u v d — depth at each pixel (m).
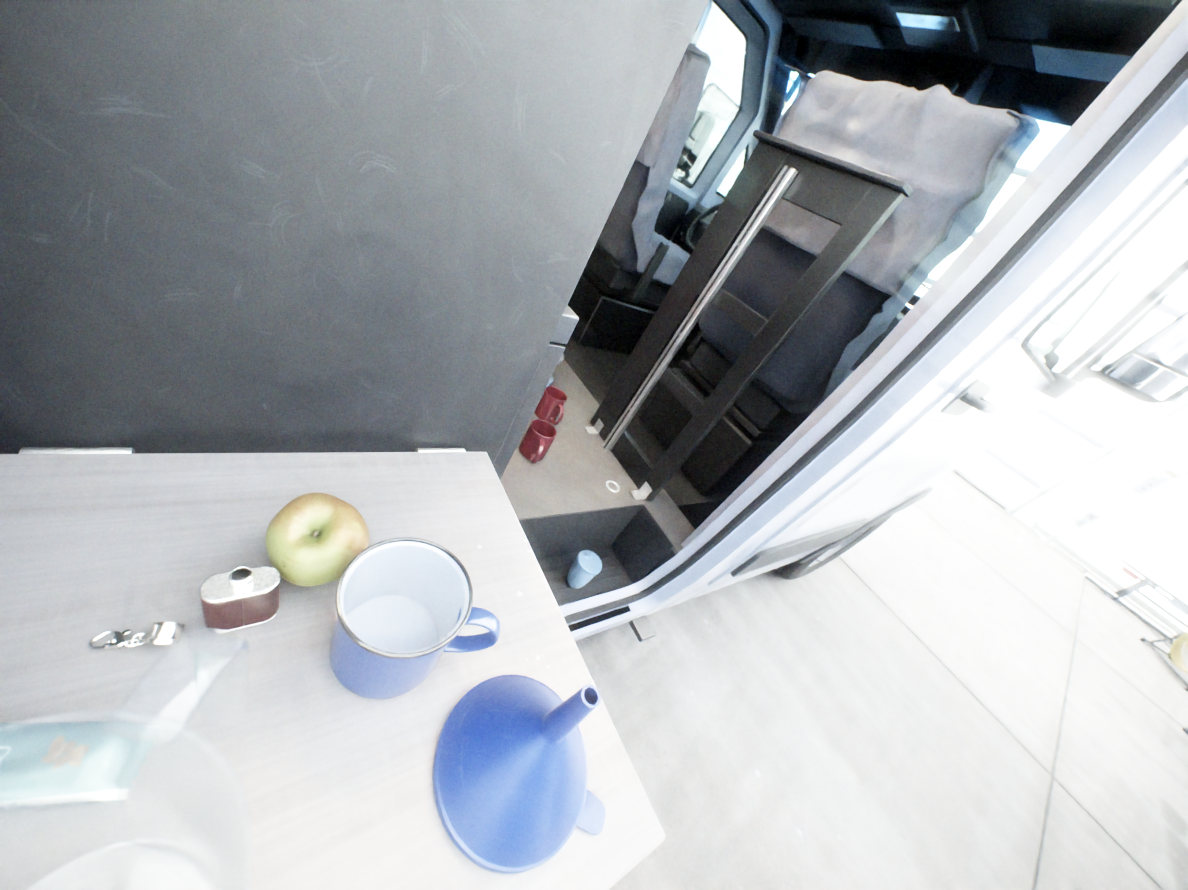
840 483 0.986
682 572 1.149
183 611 0.283
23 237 0.246
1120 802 2.220
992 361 0.812
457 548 0.415
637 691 1.492
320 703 0.278
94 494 0.313
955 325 0.713
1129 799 2.274
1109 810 2.132
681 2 0.307
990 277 0.664
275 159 0.271
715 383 1.471
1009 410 1.322
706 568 1.112
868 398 0.796
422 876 0.240
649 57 0.323
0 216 0.237
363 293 0.353
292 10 0.231
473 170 0.325
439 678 0.320
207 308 0.312
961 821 1.680
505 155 0.327
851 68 1.899
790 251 1.144
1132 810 2.213
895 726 1.919
